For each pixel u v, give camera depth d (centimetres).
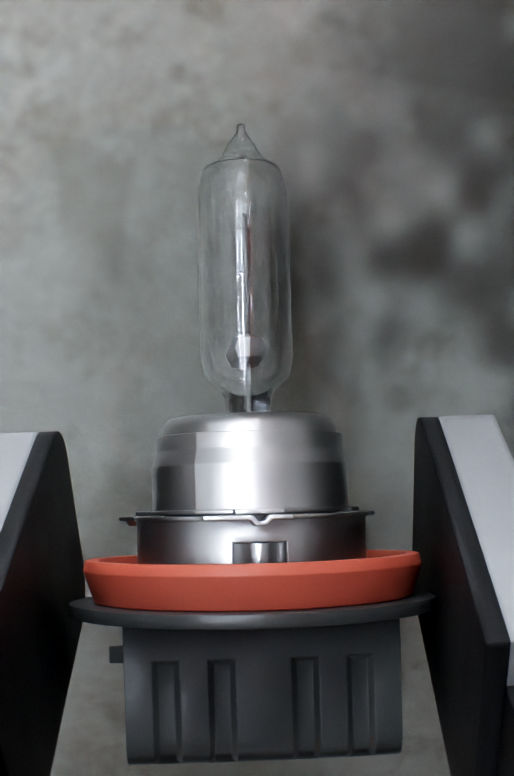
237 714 8.9
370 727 9.0
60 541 10.3
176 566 8.8
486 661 7.3
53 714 9.4
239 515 8.9
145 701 8.9
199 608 8.7
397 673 9.1
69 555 10.7
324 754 9.0
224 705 9.0
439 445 9.8
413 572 9.5
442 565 9.2
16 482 9.5
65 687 10.1
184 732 8.9
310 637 9.1
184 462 9.5
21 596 8.6
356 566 8.9
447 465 9.4
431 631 10.0
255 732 8.9
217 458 9.4
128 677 8.9
